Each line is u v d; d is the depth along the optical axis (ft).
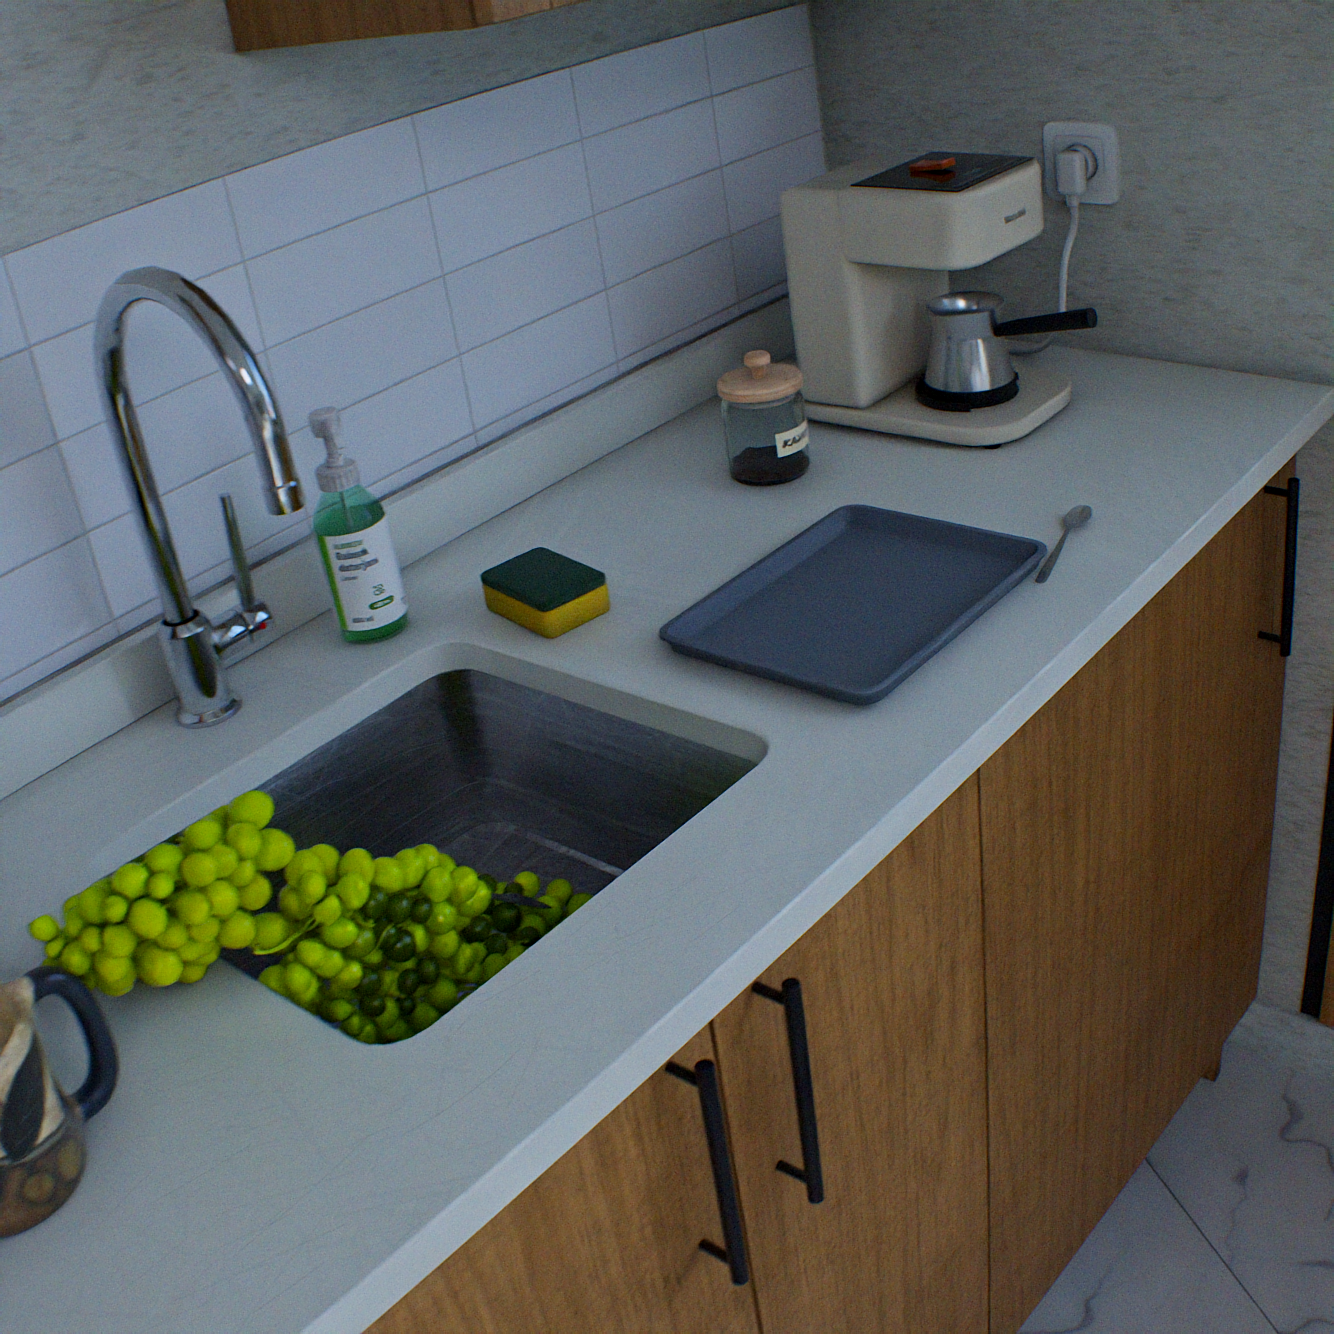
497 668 4.066
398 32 3.385
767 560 4.107
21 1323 2.270
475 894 3.291
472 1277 2.693
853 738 3.413
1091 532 4.115
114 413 3.522
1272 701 5.367
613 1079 2.646
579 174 4.800
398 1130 2.565
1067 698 3.992
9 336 3.523
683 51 5.013
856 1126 3.664
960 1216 4.305
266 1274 2.318
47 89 3.451
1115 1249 5.589
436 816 4.270
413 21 3.338
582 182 4.818
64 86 3.482
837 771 3.311
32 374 3.594
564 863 4.192
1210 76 4.629
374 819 4.106
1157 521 4.119
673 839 3.184
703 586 4.160
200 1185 2.504
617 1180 2.961
